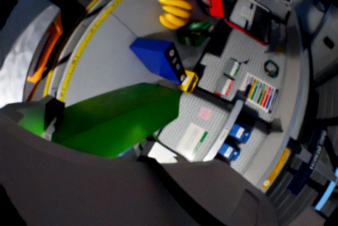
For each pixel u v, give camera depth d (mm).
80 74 224
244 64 688
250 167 521
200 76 814
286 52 528
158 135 930
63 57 559
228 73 693
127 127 60
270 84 585
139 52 314
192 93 773
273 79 578
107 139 51
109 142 52
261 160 443
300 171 357
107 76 306
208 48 828
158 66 345
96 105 65
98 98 77
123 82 373
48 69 465
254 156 557
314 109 1044
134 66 379
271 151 393
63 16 337
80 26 541
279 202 839
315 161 253
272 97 567
